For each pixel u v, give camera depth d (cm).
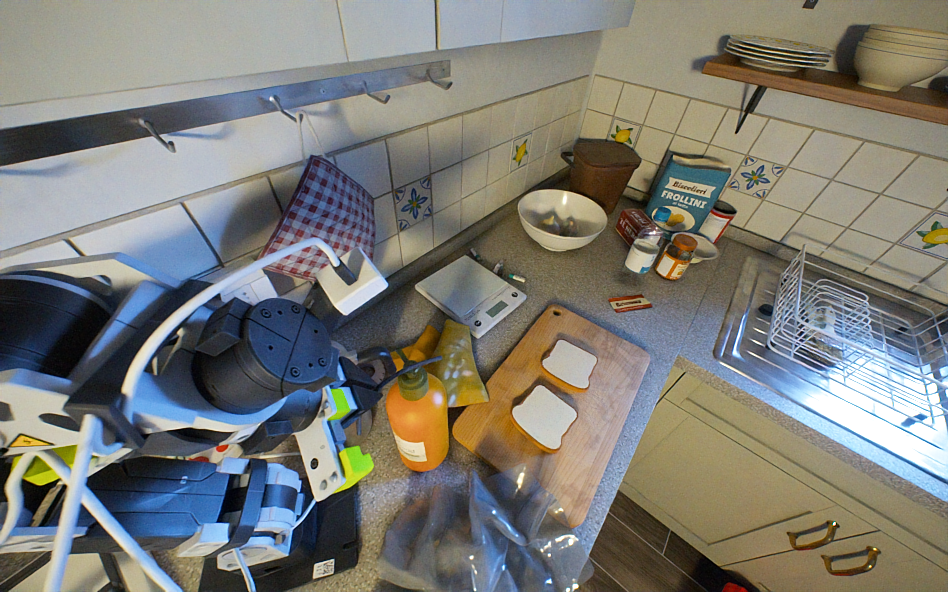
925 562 65.7
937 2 65.4
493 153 85.6
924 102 59.9
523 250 94.9
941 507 56.0
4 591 37.9
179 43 13.4
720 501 94.0
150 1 12.4
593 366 65.2
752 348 76.1
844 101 64.6
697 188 92.2
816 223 93.3
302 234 47.8
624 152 103.0
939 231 80.0
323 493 25.3
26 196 31.4
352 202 53.3
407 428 41.6
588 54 101.5
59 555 12.9
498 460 52.6
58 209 33.3
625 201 120.4
